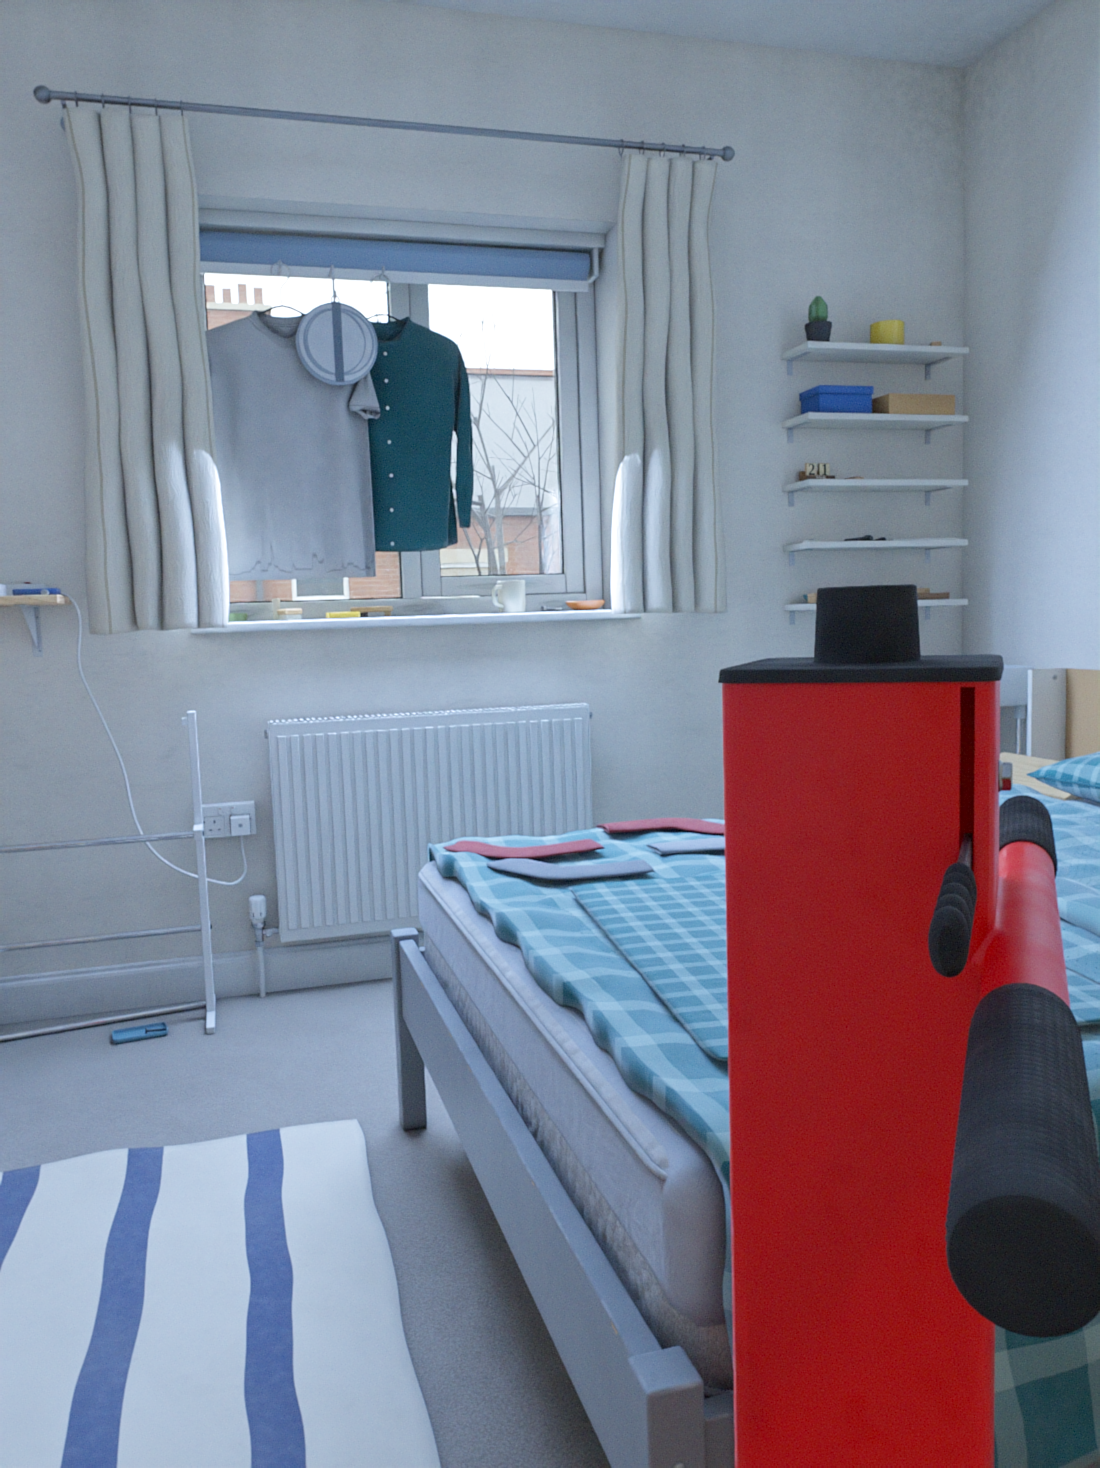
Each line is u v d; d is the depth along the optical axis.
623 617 3.310
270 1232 1.893
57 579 2.909
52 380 2.864
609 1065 1.183
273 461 3.057
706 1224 0.948
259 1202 1.993
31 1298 1.730
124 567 2.836
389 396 3.184
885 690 0.276
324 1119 2.327
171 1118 2.356
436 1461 1.364
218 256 3.044
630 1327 0.999
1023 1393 0.980
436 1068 1.872
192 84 2.892
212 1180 2.076
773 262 3.376
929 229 3.510
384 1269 1.770
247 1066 2.619
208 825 3.032
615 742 3.374
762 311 3.380
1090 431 3.086
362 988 3.145
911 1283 0.289
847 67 3.385
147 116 2.687
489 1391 1.496
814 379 3.447
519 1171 1.330
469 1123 1.617
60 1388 1.522
